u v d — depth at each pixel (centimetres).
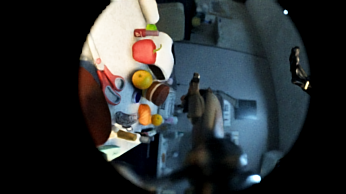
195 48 154.2
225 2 227.3
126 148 23.5
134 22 22.6
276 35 141.4
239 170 5.6
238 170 5.6
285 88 123.3
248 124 121.5
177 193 80.9
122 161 61.7
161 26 80.0
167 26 81.4
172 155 95.5
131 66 25.9
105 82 15.2
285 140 103.8
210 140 8.0
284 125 113.5
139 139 24.7
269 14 151.5
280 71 135.9
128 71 24.7
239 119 121.5
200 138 8.8
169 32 90.2
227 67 148.8
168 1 130.4
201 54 151.4
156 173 65.0
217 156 6.1
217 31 155.7
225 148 6.7
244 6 242.6
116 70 19.4
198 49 154.2
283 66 129.4
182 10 66.9
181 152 101.5
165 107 59.0
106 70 15.1
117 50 18.6
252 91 139.8
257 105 132.8
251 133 117.4
